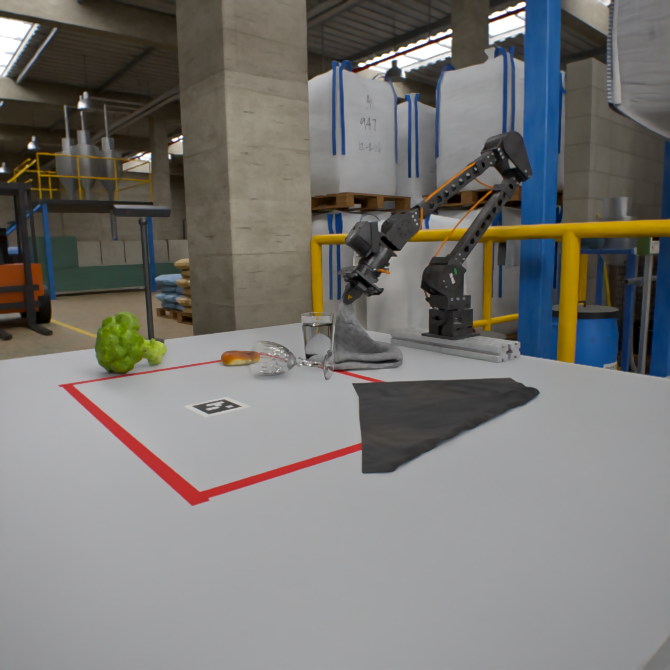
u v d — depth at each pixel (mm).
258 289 2172
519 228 1558
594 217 4000
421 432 803
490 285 3155
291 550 500
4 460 728
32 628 394
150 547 508
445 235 1761
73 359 1431
